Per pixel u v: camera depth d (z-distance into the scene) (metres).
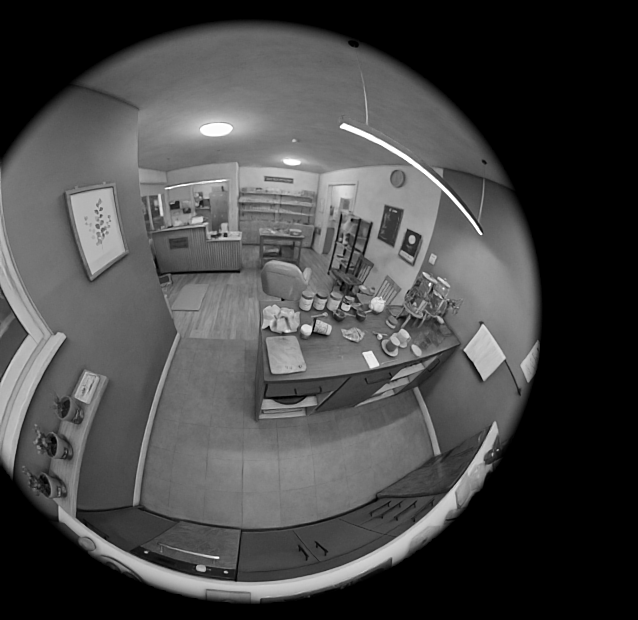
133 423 0.906
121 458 0.623
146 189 2.564
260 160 2.967
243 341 2.033
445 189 0.261
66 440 0.252
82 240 0.526
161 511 0.501
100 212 0.601
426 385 1.081
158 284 1.499
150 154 1.574
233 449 1.070
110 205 0.665
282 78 0.288
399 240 1.592
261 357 0.857
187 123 0.917
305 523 0.481
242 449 1.073
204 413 1.318
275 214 4.735
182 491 0.709
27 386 0.173
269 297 2.784
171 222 4.140
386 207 1.673
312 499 0.664
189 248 3.079
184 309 2.484
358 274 2.509
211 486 0.788
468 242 0.503
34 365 0.253
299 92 0.424
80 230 0.493
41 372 0.261
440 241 0.893
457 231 0.611
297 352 0.777
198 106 0.628
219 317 2.373
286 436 1.159
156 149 1.447
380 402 1.280
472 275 0.534
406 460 0.665
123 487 0.476
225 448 1.073
